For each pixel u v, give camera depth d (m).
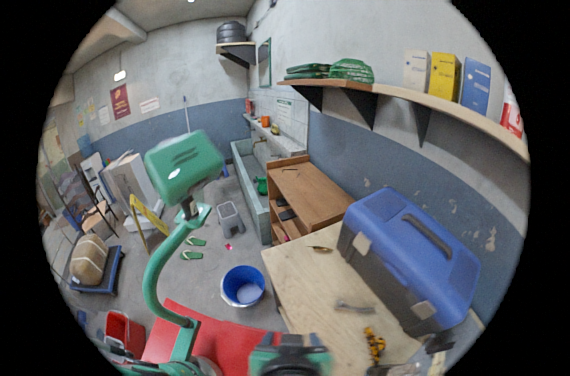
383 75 0.412
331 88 0.688
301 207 0.691
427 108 0.283
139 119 1.730
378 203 0.364
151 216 1.255
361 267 0.360
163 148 0.151
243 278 1.082
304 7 0.575
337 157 0.803
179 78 1.726
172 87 1.750
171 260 1.210
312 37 0.651
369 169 0.618
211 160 0.184
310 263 0.425
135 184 1.271
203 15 1.221
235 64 1.962
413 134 0.390
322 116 0.826
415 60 0.211
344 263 0.417
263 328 0.822
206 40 1.560
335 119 0.737
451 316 0.110
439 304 0.144
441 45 0.173
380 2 0.241
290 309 0.315
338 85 0.359
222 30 1.264
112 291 0.678
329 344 0.233
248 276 1.081
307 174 0.921
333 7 0.424
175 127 2.097
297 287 0.365
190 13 1.053
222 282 0.893
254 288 1.085
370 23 0.337
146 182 1.443
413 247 0.247
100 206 1.180
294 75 0.572
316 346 0.111
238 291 1.054
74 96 0.736
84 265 0.503
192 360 0.185
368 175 0.631
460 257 0.189
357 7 0.332
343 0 0.357
